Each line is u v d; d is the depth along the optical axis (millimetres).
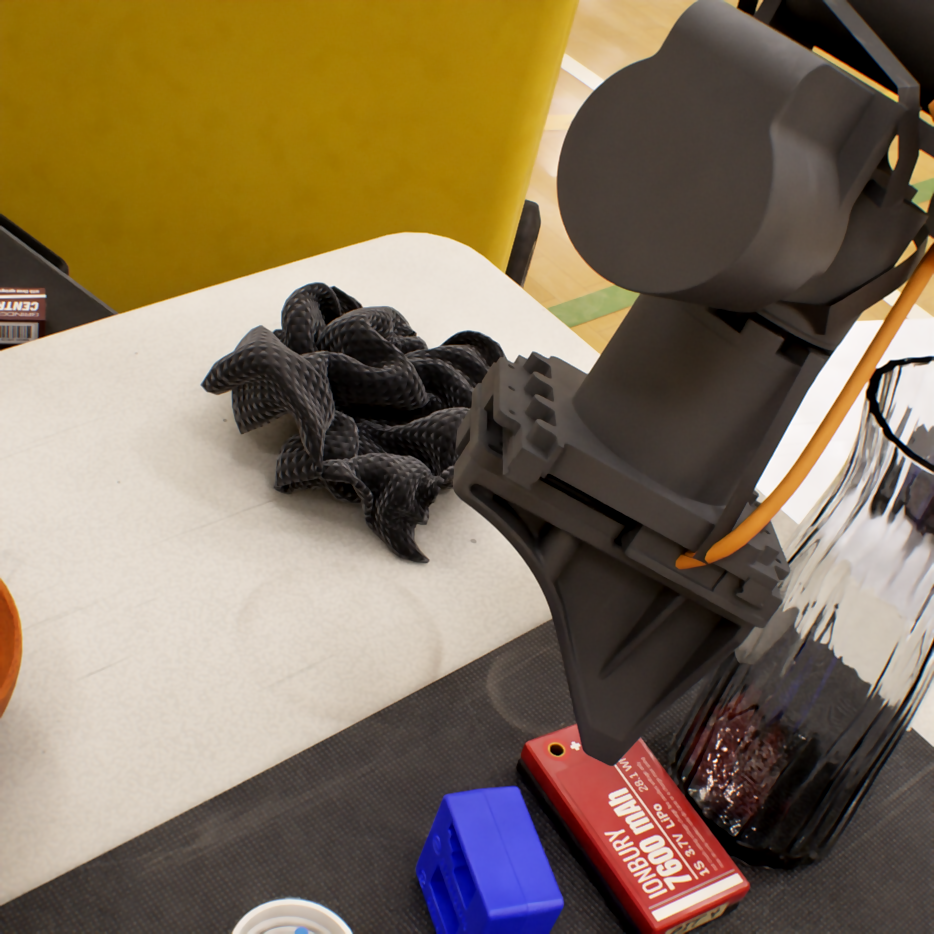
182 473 673
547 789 564
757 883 566
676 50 338
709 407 411
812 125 342
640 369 417
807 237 352
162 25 1340
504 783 578
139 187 1457
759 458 410
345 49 1320
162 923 501
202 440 692
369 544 665
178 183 1445
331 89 1348
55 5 1348
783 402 408
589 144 351
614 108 347
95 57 1375
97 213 1487
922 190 2698
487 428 442
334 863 534
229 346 747
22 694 564
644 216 344
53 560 618
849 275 398
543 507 426
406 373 696
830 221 360
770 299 371
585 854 552
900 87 354
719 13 336
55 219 1502
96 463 666
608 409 424
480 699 607
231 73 1358
